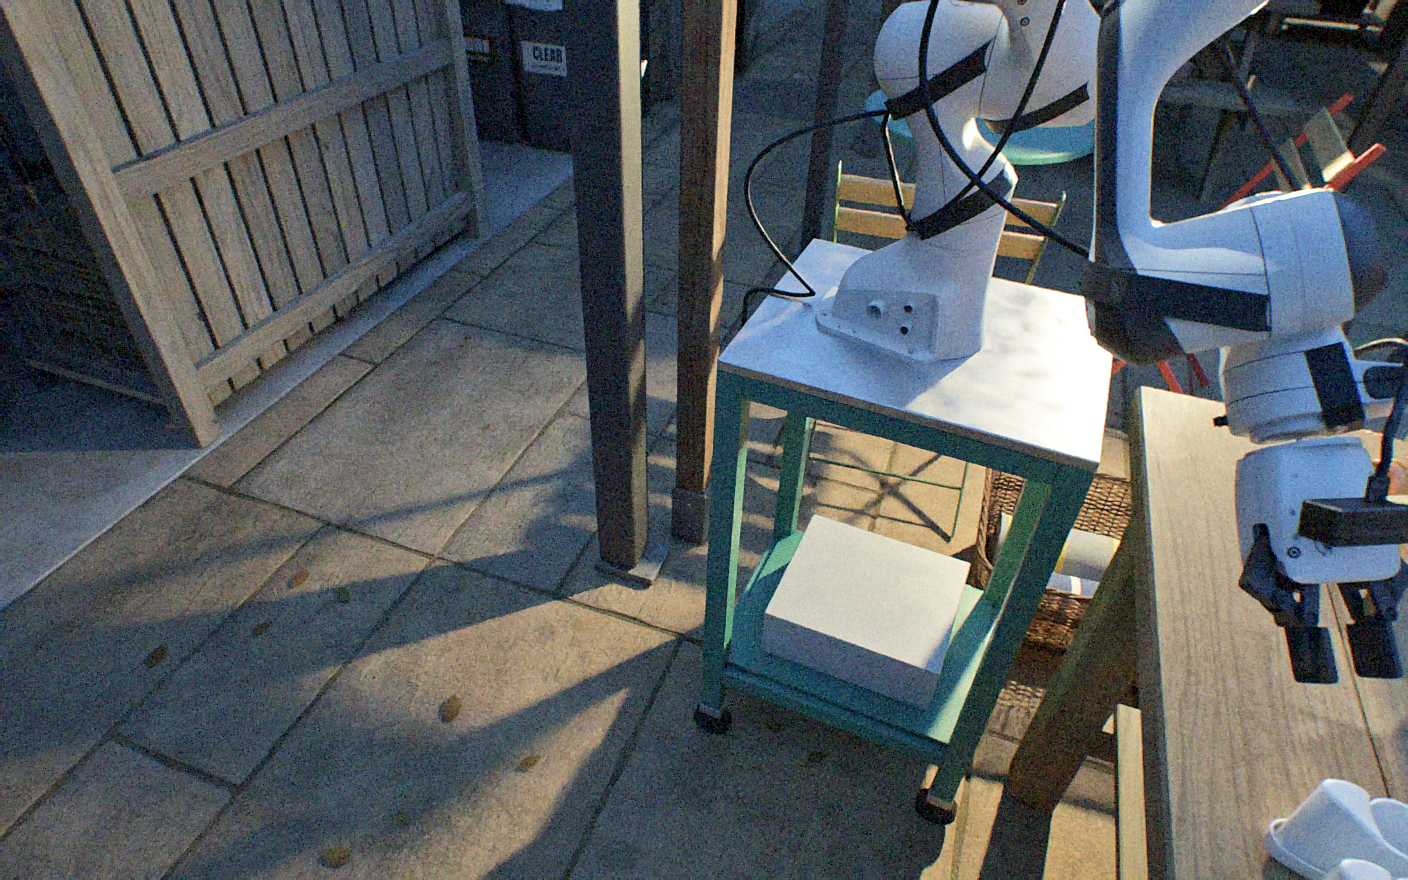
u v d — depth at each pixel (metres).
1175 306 0.578
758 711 1.611
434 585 1.825
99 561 1.840
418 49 2.574
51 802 1.422
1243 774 0.659
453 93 2.787
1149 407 1.042
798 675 1.415
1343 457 0.614
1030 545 1.013
